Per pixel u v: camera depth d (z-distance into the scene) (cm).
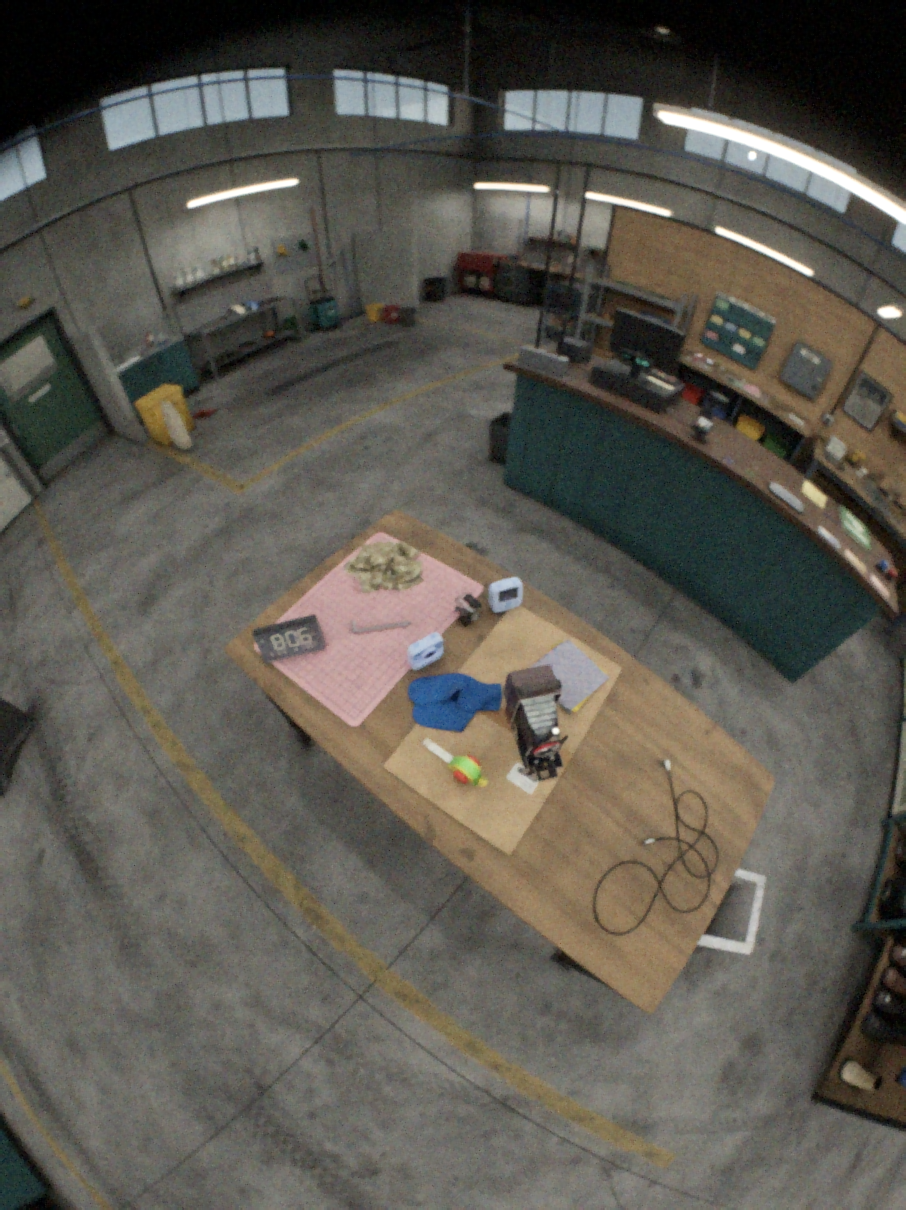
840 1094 97.6
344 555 132.4
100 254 134.9
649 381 149.9
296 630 109.9
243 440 296.8
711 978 149.2
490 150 224.7
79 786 180.8
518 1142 124.5
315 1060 139.2
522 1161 120.3
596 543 240.2
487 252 456.8
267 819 177.8
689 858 96.5
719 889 93.1
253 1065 136.2
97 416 316.8
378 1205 109.7
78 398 275.7
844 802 177.5
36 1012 129.7
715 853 96.7
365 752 107.2
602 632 214.4
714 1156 110.1
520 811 101.3
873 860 163.0
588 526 242.4
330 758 188.4
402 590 125.7
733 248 116.9
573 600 222.1
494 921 163.0
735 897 140.8
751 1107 119.1
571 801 102.6
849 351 122.0
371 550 132.3
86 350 202.1
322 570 130.0
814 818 175.0
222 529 248.4
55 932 149.9
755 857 169.2
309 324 420.4
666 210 206.3
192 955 153.5
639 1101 129.0
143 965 149.4
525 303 494.2
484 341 393.6
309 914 163.1
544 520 246.8
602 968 87.3
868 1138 86.0
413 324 425.0
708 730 108.4
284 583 226.9
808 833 172.1
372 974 154.5
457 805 101.9
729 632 217.9
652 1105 127.5
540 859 97.4
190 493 269.1
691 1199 99.7
